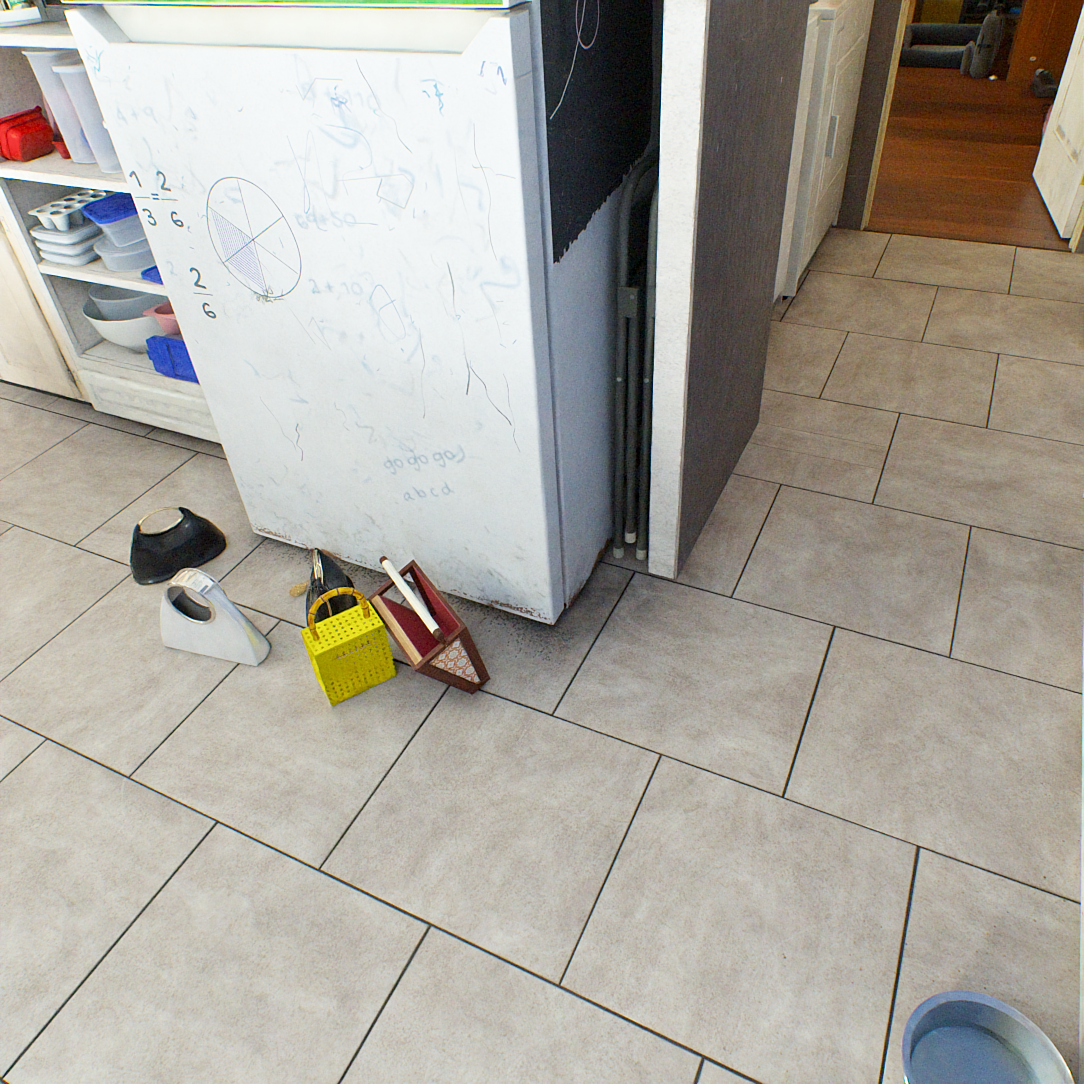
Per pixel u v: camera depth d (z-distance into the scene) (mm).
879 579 1939
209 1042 1270
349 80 1252
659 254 1491
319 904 1425
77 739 1724
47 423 2708
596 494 1869
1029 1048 1164
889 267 3226
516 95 1160
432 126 1237
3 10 1903
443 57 1168
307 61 1263
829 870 1417
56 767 1674
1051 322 2819
